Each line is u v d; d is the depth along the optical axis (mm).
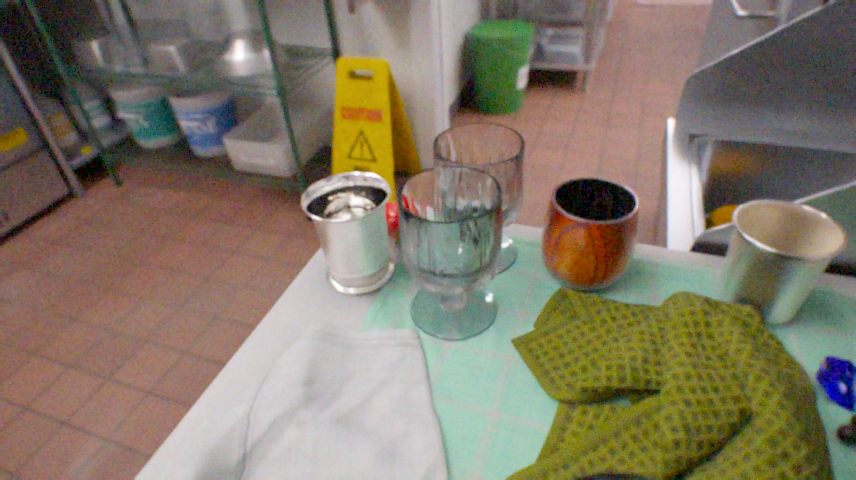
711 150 798
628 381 356
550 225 442
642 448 335
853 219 440
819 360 391
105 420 1481
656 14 4123
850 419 345
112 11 2478
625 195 449
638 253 502
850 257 460
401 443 358
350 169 2111
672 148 772
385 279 488
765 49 743
